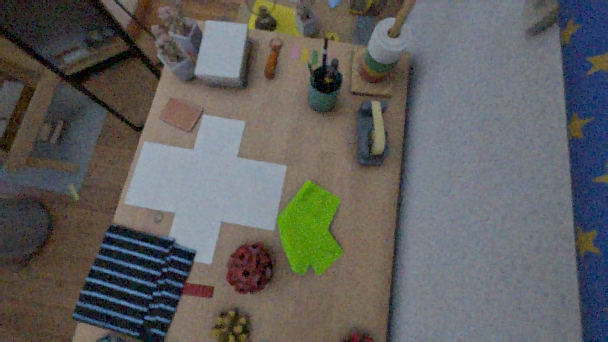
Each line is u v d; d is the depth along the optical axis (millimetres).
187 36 513
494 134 282
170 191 497
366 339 421
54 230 1306
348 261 469
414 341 375
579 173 125
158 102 542
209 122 531
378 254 472
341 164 511
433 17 512
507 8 296
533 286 207
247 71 559
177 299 449
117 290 447
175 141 522
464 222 308
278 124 531
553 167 208
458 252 309
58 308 1222
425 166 435
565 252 187
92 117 1447
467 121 337
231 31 519
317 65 563
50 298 1232
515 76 266
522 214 229
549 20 228
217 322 426
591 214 116
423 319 361
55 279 1252
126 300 444
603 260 108
